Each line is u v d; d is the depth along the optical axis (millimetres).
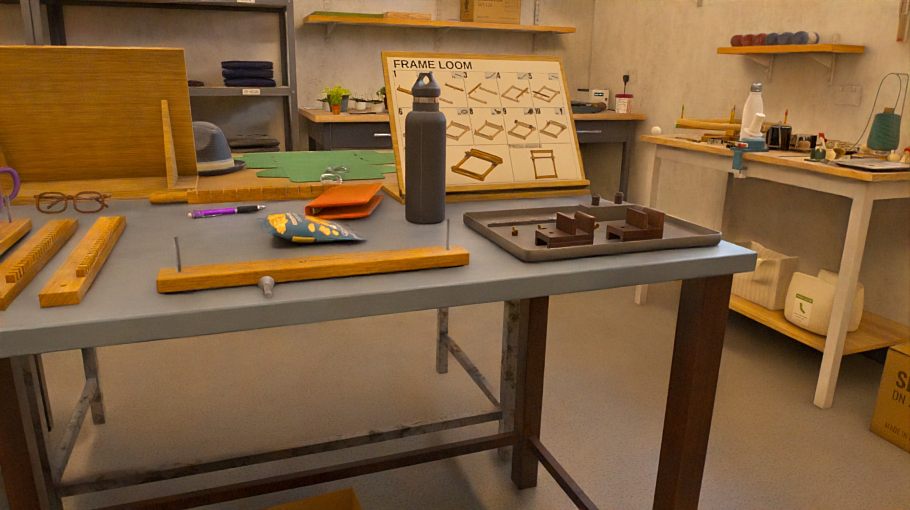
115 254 893
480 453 1892
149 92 1318
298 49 3706
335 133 3217
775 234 2996
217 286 756
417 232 1048
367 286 782
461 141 1339
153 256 887
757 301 2561
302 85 3768
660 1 3646
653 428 2041
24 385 1261
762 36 2791
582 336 2756
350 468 1538
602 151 4341
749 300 2603
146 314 678
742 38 2898
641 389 2296
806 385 2340
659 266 905
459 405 2165
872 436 2003
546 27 3915
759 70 3008
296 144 3362
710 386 1039
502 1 3795
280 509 1474
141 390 2215
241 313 711
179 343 2603
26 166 1346
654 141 2882
